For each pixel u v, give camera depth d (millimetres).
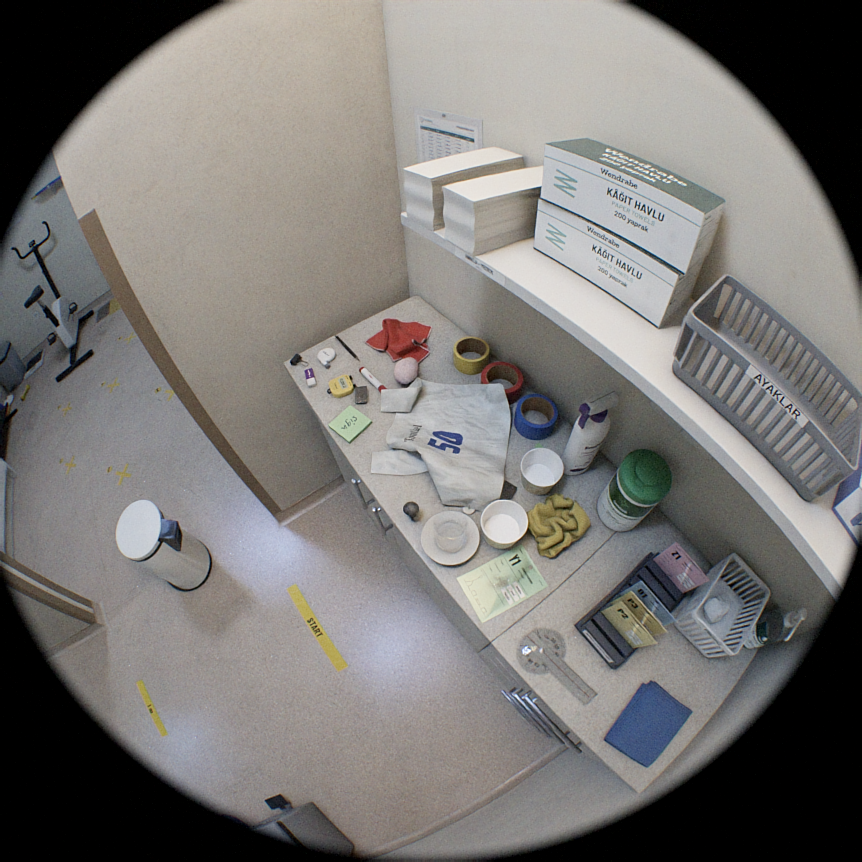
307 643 1389
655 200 364
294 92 664
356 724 1178
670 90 326
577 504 781
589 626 617
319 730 1155
